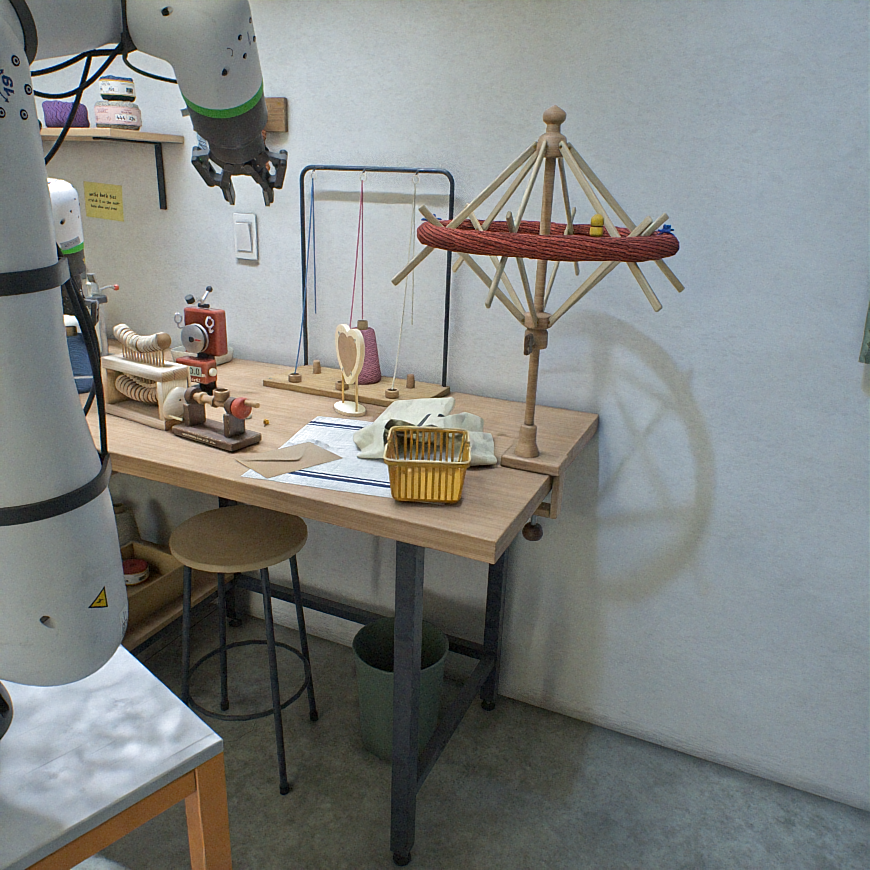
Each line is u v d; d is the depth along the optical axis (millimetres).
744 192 1438
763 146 1402
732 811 1684
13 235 486
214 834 768
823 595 1599
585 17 1465
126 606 641
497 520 1133
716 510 1643
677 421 1621
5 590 548
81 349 1679
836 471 1516
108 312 2241
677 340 1571
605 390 1668
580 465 1746
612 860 1550
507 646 1986
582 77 1499
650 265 1550
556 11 1483
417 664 1370
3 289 489
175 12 787
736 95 1396
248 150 984
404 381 1832
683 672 1791
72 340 1664
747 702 1745
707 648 1747
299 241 1889
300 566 2216
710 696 1780
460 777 1752
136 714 773
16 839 624
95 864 1499
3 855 609
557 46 1502
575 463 1750
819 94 1342
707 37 1389
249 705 1965
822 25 1311
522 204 1103
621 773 1782
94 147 2078
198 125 929
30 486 534
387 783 1727
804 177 1389
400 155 1709
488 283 1237
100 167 2090
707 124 1430
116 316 2232
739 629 1701
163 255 2088
